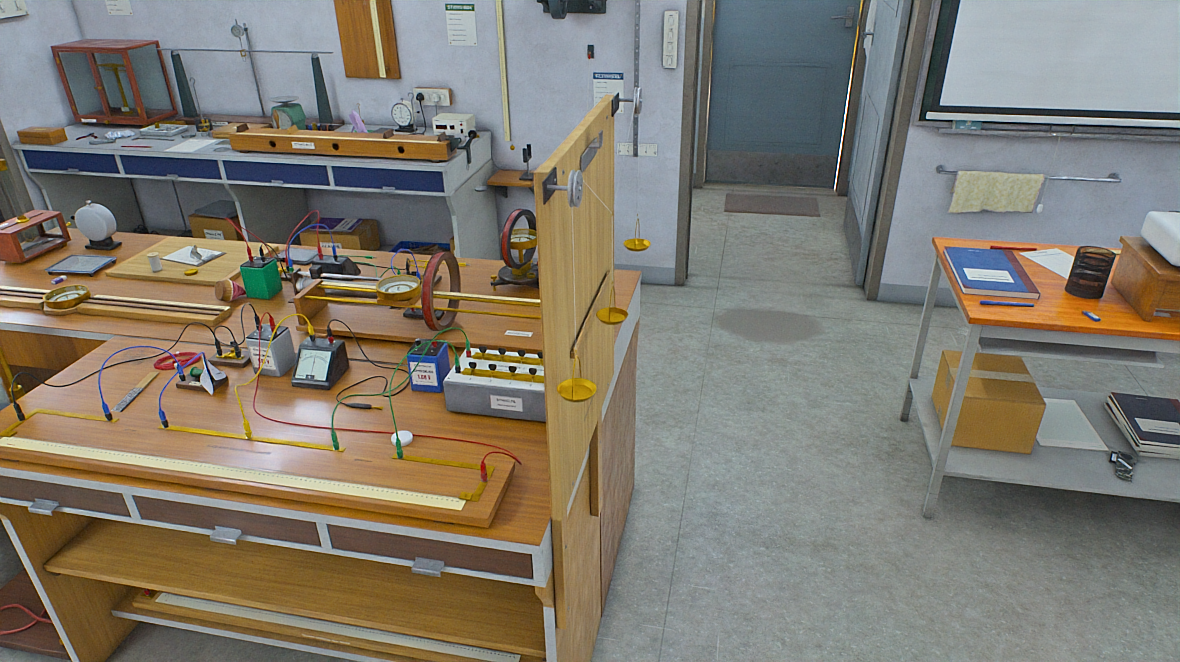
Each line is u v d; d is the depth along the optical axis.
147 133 3.949
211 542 1.957
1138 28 3.063
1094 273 2.434
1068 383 3.269
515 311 2.177
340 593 1.805
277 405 1.780
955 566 2.381
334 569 1.871
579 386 1.188
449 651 1.954
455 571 1.486
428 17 3.763
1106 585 2.307
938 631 2.170
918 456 2.854
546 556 1.441
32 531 1.863
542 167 1.074
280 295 2.289
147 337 2.076
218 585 1.832
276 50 4.008
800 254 4.506
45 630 2.155
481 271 2.419
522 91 3.840
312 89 4.069
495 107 3.907
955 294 2.364
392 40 3.838
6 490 1.665
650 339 3.650
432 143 3.420
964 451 2.556
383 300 1.994
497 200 4.150
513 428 1.689
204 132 3.992
